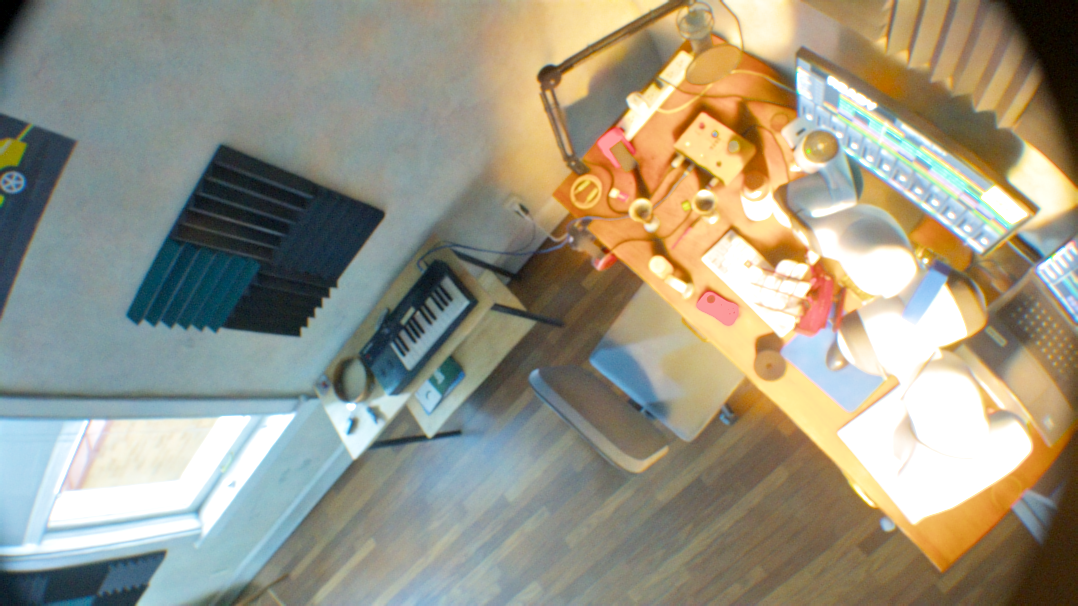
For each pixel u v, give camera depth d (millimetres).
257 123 1244
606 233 1566
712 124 1398
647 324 1741
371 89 1382
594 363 1820
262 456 2265
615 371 1773
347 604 2830
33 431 1416
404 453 2767
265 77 1174
